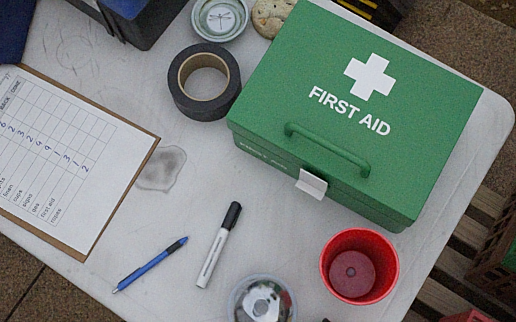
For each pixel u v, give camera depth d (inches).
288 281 38.75
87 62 43.16
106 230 39.96
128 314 38.51
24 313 67.57
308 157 35.87
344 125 36.32
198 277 38.56
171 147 41.32
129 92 42.46
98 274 39.23
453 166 40.39
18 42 43.04
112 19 39.97
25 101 42.35
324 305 38.30
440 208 39.68
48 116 42.01
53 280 68.42
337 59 37.45
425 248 39.04
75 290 68.06
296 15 38.32
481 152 40.58
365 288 38.17
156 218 40.07
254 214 39.95
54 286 68.25
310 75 37.23
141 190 40.60
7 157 41.32
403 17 71.55
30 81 42.73
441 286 61.81
